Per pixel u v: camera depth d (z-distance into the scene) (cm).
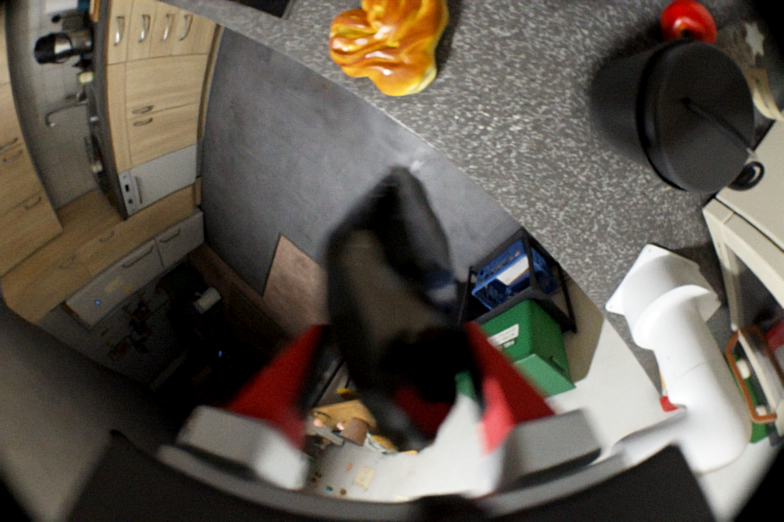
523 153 25.5
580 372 63.1
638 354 30.0
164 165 149.7
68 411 71.6
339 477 127.3
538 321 71.1
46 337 104.4
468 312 126.8
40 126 56.0
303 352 6.2
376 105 29.5
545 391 63.1
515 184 27.8
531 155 25.2
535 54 19.0
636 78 9.4
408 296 5.8
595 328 69.3
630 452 11.6
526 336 66.5
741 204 9.2
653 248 21.7
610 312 29.6
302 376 5.7
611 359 55.0
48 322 111.6
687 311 15.0
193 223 226.9
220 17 28.3
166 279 302.0
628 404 39.5
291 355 6.1
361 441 99.7
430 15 18.2
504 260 115.6
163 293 323.3
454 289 150.3
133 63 74.9
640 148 11.6
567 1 13.8
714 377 8.0
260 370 521.3
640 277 22.8
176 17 76.3
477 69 22.6
